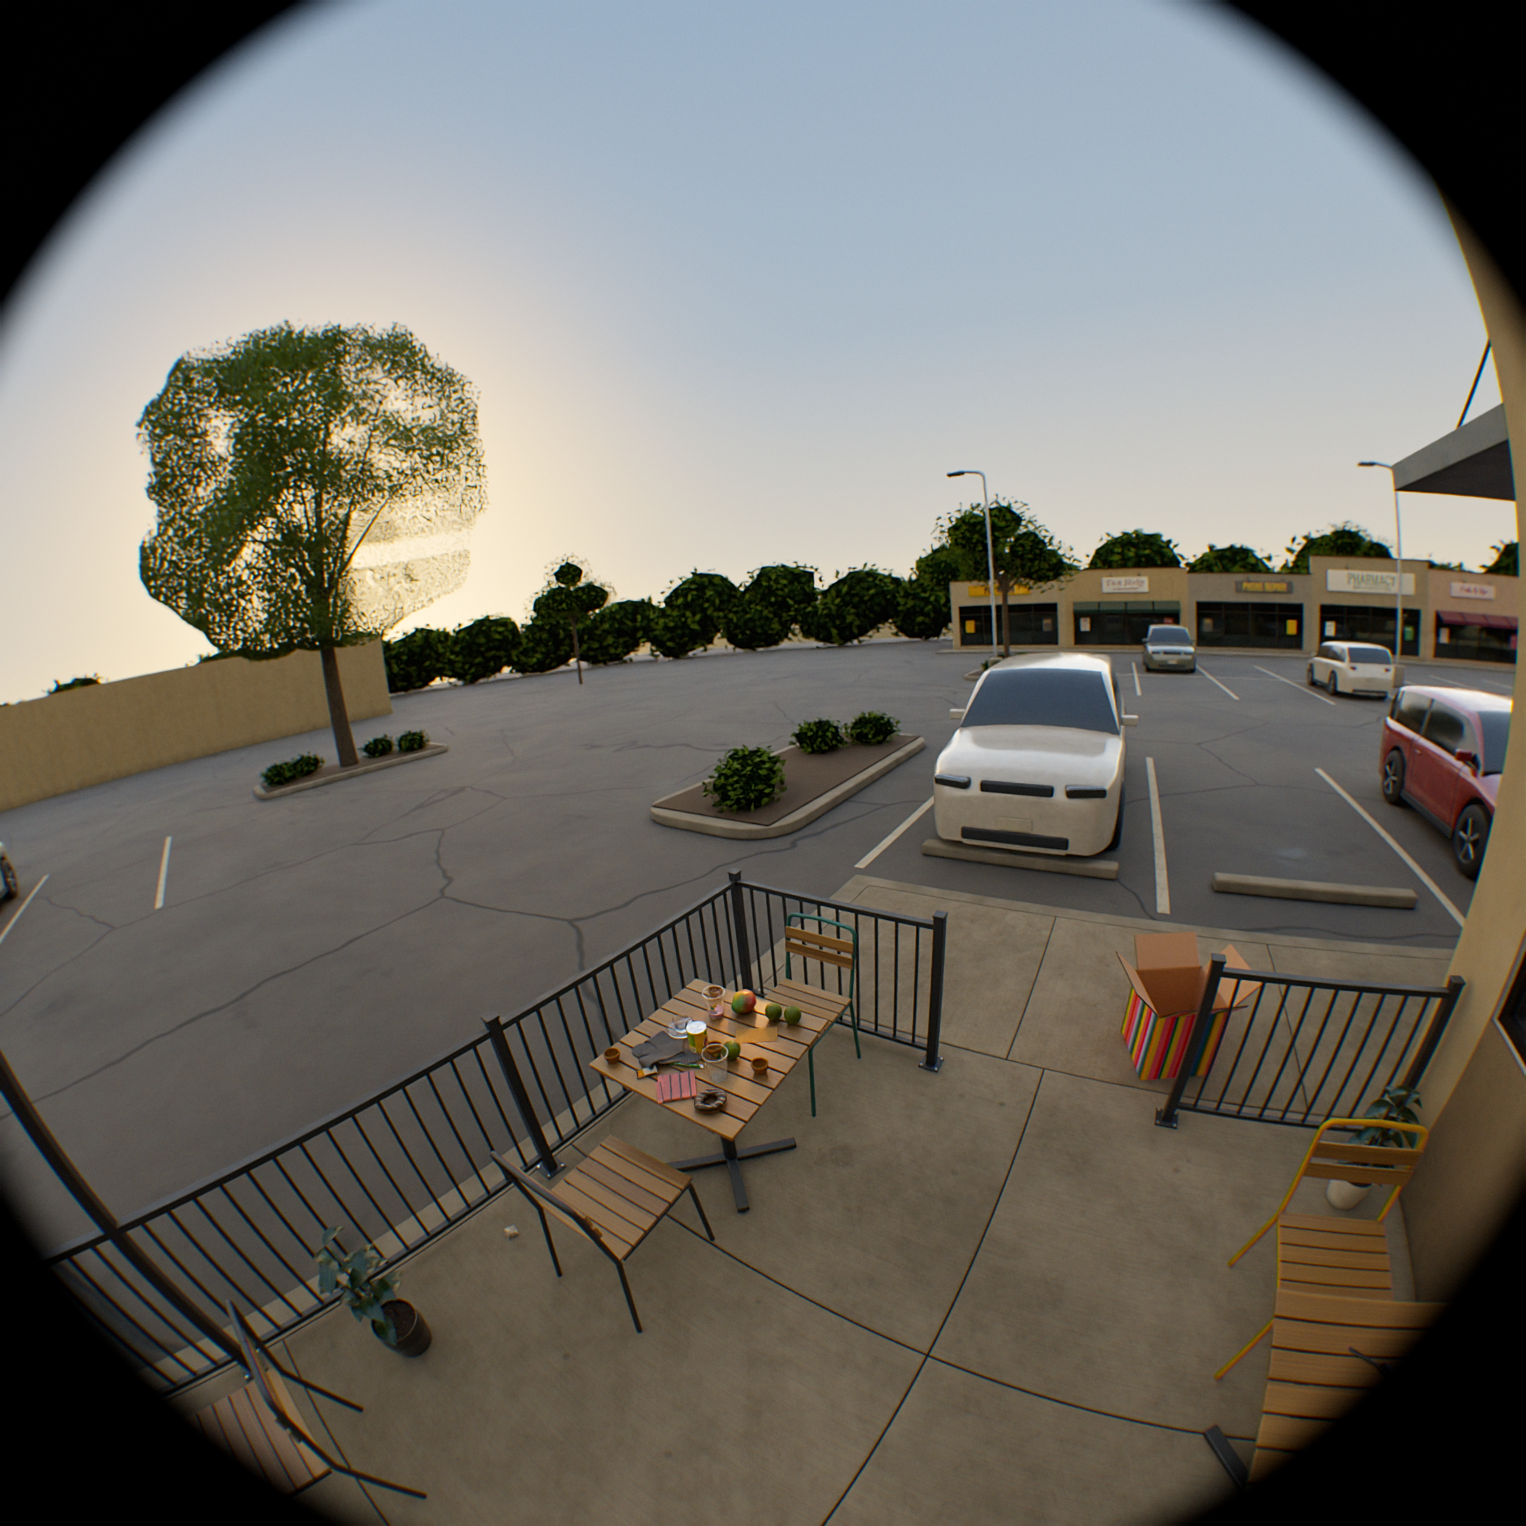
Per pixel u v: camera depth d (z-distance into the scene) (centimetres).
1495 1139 66.4
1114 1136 194.8
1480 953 105.9
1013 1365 111.6
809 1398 112.2
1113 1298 124.4
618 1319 141.9
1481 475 116.2
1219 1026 204.7
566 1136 220.0
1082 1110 214.3
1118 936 347.3
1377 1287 62.5
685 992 237.3
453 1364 114.7
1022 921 389.8
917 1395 108.5
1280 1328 58.5
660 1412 108.0
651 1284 157.2
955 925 399.0
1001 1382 107.0
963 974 338.8
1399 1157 81.1
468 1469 78.4
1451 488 144.3
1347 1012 211.8
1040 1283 138.9
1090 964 323.8
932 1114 231.9
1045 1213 167.5
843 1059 278.2
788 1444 97.0
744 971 327.5
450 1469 76.7
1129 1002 252.0
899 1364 120.4
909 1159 208.3
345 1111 140.9
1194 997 241.9
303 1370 93.8
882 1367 120.2
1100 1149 190.4
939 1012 256.4
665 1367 124.3
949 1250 161.3
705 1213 190.1
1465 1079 93.9
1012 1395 101.4
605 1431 99.9
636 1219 149.2
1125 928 354.8
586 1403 109.0
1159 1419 77.0
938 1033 260.5
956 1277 149.4
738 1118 165.1
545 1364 121.4
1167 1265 129.0
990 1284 143.6
